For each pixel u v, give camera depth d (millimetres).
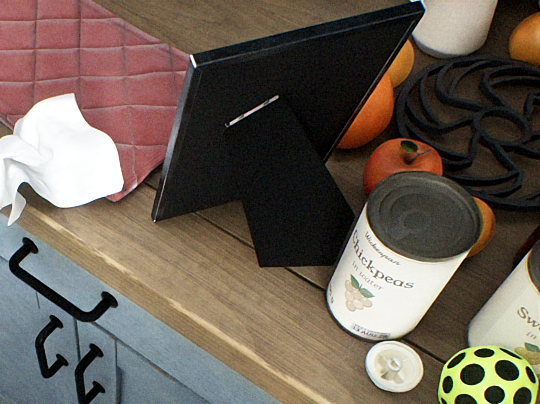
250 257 592
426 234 466
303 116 516
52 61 686
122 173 615
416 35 702
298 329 557
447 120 665
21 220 649
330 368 540
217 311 567
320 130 546
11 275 867
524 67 667
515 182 600
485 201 590
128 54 690
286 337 554
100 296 738
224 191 596
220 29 735
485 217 545
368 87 506
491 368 471
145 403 898
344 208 543
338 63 463
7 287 933
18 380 1225
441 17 673
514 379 467
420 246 461
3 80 676
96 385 935
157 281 582
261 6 752
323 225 555
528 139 623
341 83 489
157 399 861
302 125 529
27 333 1012
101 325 791
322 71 466
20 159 586
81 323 826
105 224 612
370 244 477
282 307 567
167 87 661
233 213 616
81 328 837
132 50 692
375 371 520
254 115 484
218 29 735
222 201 614
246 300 571
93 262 612
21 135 587
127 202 624
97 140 590
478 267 583
